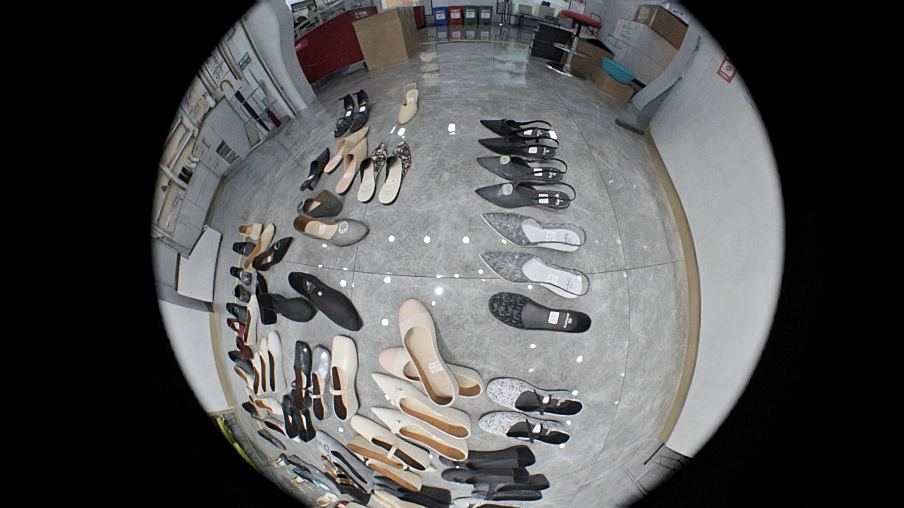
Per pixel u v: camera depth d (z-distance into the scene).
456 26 2.066
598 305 0.381
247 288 0.377
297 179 0.553
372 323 0.377
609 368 0.313
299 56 0.568
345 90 0.855
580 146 0.572
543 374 0.330
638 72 0.675
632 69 0.691
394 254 0.437
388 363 0.318
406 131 0.597
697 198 0.312
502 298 0.373
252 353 0.270
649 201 0.493
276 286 0.394
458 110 0.638
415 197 0.492
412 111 0.609
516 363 0.345
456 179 0.510
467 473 0.186
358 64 1.169
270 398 0.197
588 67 0.936
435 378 0.286
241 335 0.263
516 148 0.508
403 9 0.566
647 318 0.349
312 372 0.276
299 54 0.547
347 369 0.298
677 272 0.387
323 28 0.429
